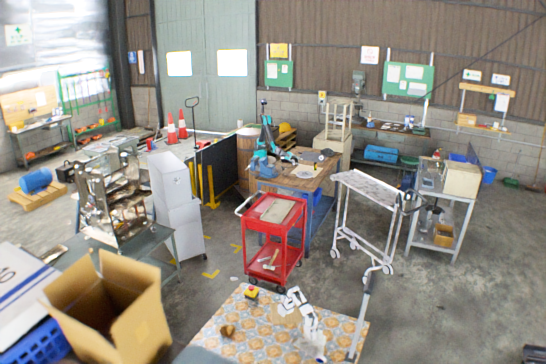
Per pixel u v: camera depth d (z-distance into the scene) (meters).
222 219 4.175
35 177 4.546
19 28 5.409
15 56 5.518
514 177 5.146
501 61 4.552
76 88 7.194
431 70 5.170
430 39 5.059
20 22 5.389
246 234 3.852
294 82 6.540
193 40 7.264
